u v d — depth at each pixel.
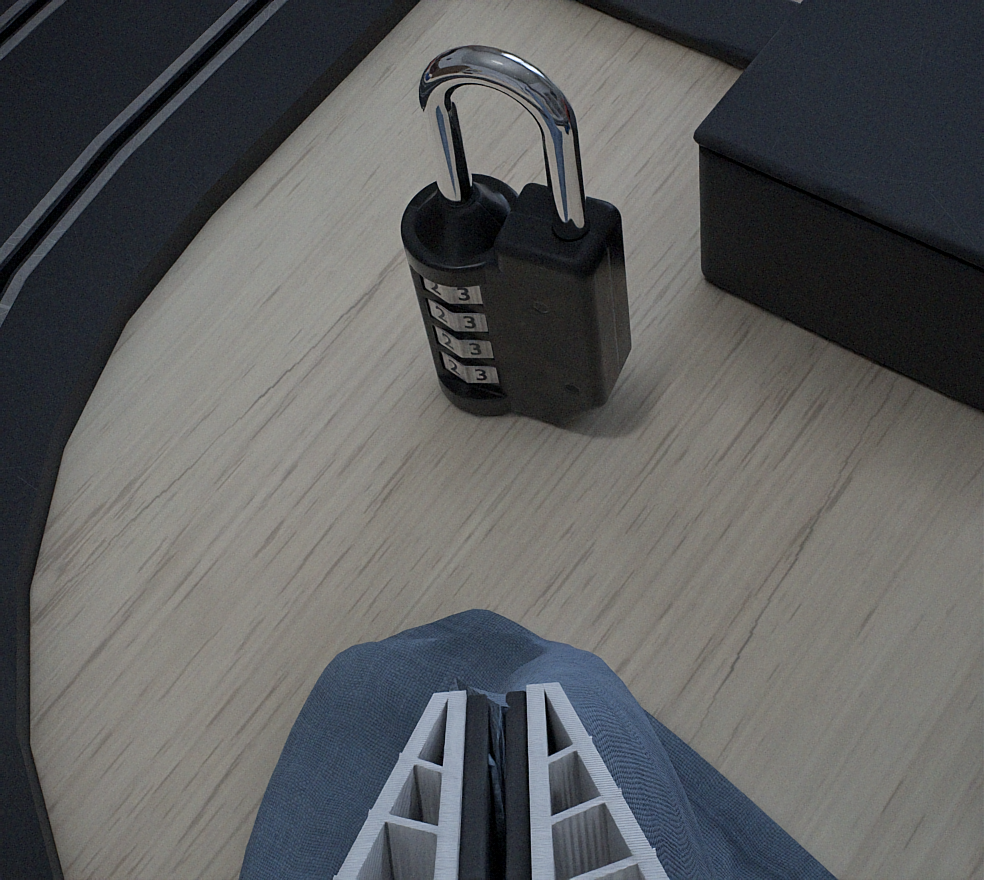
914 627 0.332
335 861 0.309
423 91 0.299
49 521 0.371
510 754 0.140
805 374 0.368
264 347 0.390
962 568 0.338
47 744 0.341
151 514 0.369
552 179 0.304
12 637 0.347
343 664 0.318
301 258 0.404
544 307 0.330
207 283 0.403
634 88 0.421
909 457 0.353
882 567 0.340
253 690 0.342
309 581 0.355
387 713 0.311
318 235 0.407
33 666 0.352
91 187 0.414
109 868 0.325
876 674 0.328
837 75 0.348
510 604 0.346
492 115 0.422
